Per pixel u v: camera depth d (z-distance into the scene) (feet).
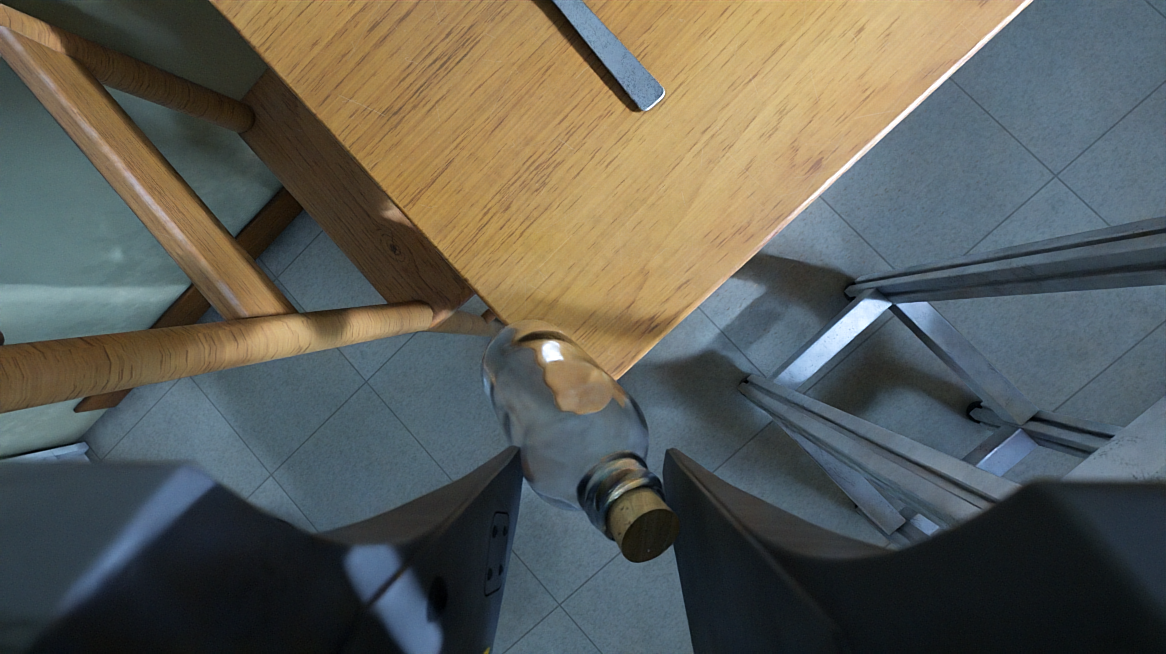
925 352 2.972
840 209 3.031
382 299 3.427
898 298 2.479
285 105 1.889
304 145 1.879
